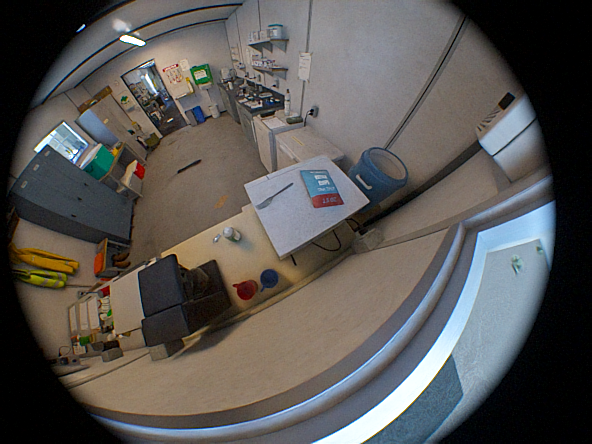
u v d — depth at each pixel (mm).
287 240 403
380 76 497
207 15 828
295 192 485
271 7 569
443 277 96
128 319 357
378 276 214
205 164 2217
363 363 71
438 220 206
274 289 565
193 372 145
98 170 1040
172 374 140
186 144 2604
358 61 534
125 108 1620
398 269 184
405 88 427
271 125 1284
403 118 542
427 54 213
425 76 297
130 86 2070
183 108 2632
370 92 623
